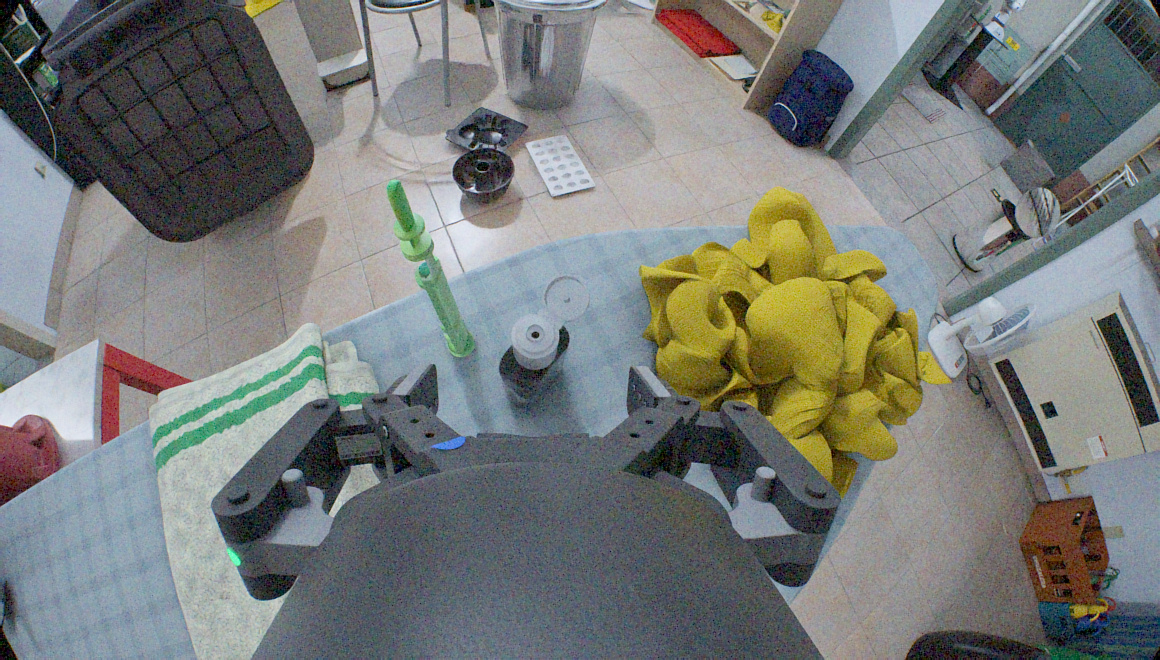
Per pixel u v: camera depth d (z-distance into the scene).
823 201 1.609
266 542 0.059
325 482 0.099
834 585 0.996
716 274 0.275
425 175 1.355
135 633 0.140
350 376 0.220
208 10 0.580
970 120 2.553
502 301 0.272
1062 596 0.899
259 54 0.755
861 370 0.232
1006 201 1.409
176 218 0.917
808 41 1.468
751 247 0.288
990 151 2.395
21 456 0.229
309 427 0.092
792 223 0.278
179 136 0.767
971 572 1.042
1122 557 0.759
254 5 1.784
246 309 1.072
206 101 0.753
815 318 0.210
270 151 1.012
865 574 1.016
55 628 0.114
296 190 1.265
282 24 1.709
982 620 0.966
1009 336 1.130
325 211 1.246
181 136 0.766
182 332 1.003
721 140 1.650
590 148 1.506
